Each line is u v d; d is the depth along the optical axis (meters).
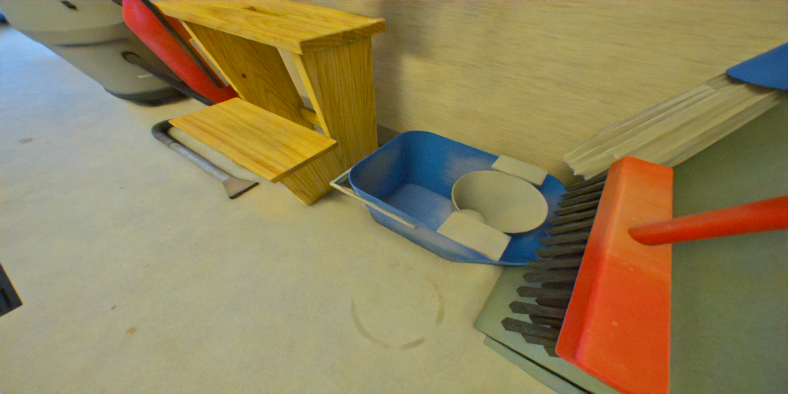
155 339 0.420
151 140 0.805
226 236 0.563
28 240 0.542
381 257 0.538
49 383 0.376
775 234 0.163
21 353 0.401
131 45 0.769
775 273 0.149
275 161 0.441
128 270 0.501
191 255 0.528
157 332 0.427
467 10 0.326
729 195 0.212
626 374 0.120
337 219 0.606
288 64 0.686
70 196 0.632
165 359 0.401
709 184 0.238
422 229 0.367
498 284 0.486
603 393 0.180
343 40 0.329
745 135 0.245
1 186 0.648
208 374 0.389
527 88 0.373
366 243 0.562
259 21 0.331
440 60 0.412
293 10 0.383
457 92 0.450
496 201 0.450
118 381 0.380
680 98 0.226
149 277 0.493
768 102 0.190
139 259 0.519
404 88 0.516
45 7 0.625
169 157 0.749
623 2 0.244
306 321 0.446
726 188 0.219
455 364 0.408
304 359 0.406
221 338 0.423
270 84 0.615
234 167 0.726
